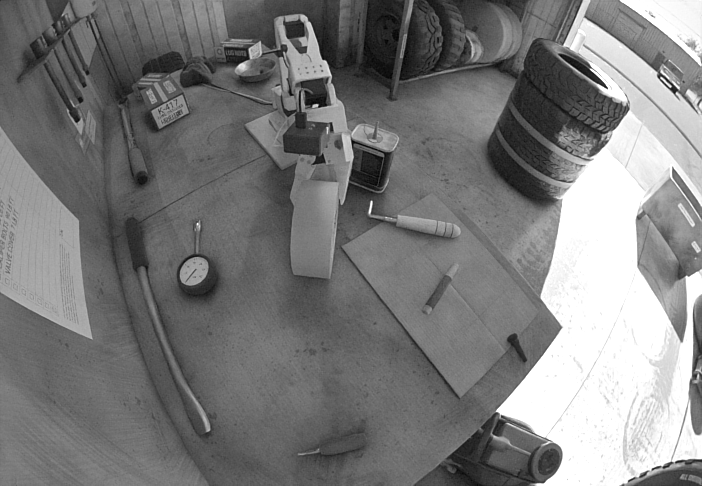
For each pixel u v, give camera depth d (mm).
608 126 1075
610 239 1623
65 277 247
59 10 303
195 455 294
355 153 469
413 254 464
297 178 398
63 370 170
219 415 329
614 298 1380
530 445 730
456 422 338
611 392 1071
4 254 144
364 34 1993
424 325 407
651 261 1545
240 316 404
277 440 320
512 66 2660
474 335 400
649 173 2195
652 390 1023
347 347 391
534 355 385
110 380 240
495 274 452
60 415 132
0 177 156
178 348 371
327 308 418
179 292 415
